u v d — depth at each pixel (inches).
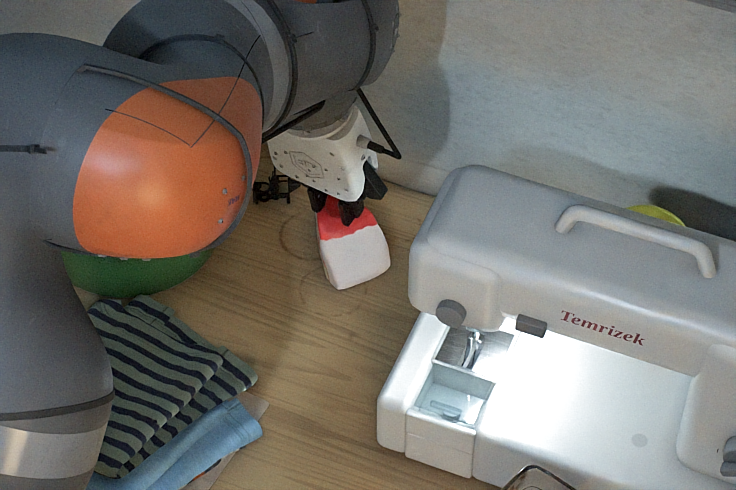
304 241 74.87
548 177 73.12
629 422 65.07
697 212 71.21
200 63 49.68
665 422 65.07
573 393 65.88
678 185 70.52
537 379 66.28
